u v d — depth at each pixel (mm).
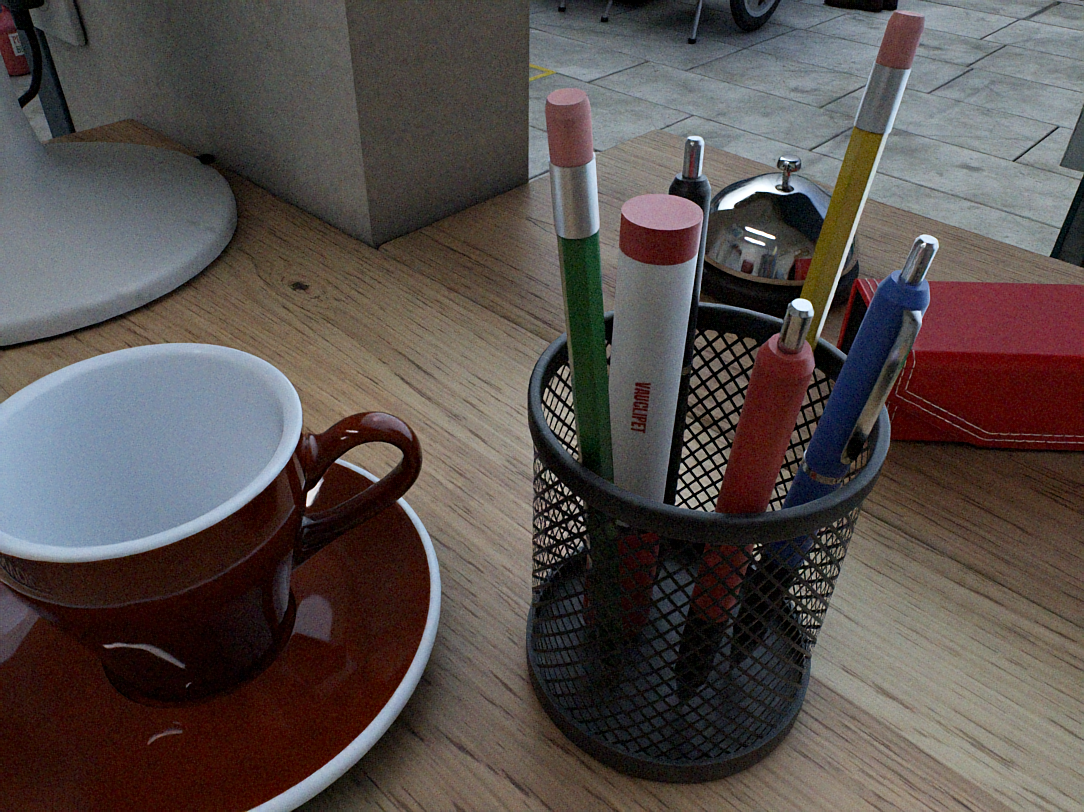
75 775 217
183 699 234
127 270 403
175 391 243
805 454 198
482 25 457
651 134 592
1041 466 329
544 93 3339
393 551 270
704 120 3130
